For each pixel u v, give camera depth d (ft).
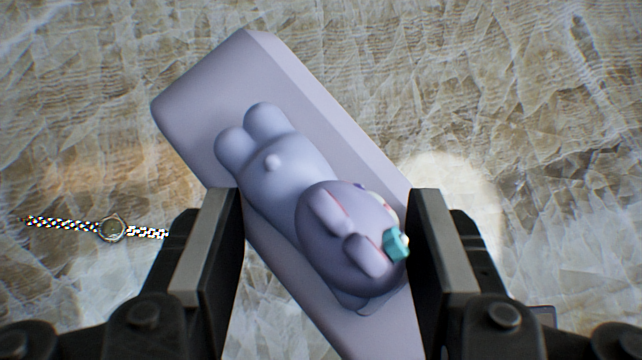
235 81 0.429
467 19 1.657
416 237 0.344
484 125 1.601
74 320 1.326
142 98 1.452
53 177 1.379
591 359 0.230
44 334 0.235
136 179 1.411
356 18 1.598
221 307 0.311
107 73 1.449
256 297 1.406
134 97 1.449
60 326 1.318
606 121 1.671
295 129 0.382
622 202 1.629
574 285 1.555
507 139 1.605
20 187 1.362
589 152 1.641
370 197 0.324
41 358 0.223
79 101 1.424
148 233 1.385
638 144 1.674
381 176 0.406
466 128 1.590
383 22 1.609
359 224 0.302
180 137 0.425
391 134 1.549
